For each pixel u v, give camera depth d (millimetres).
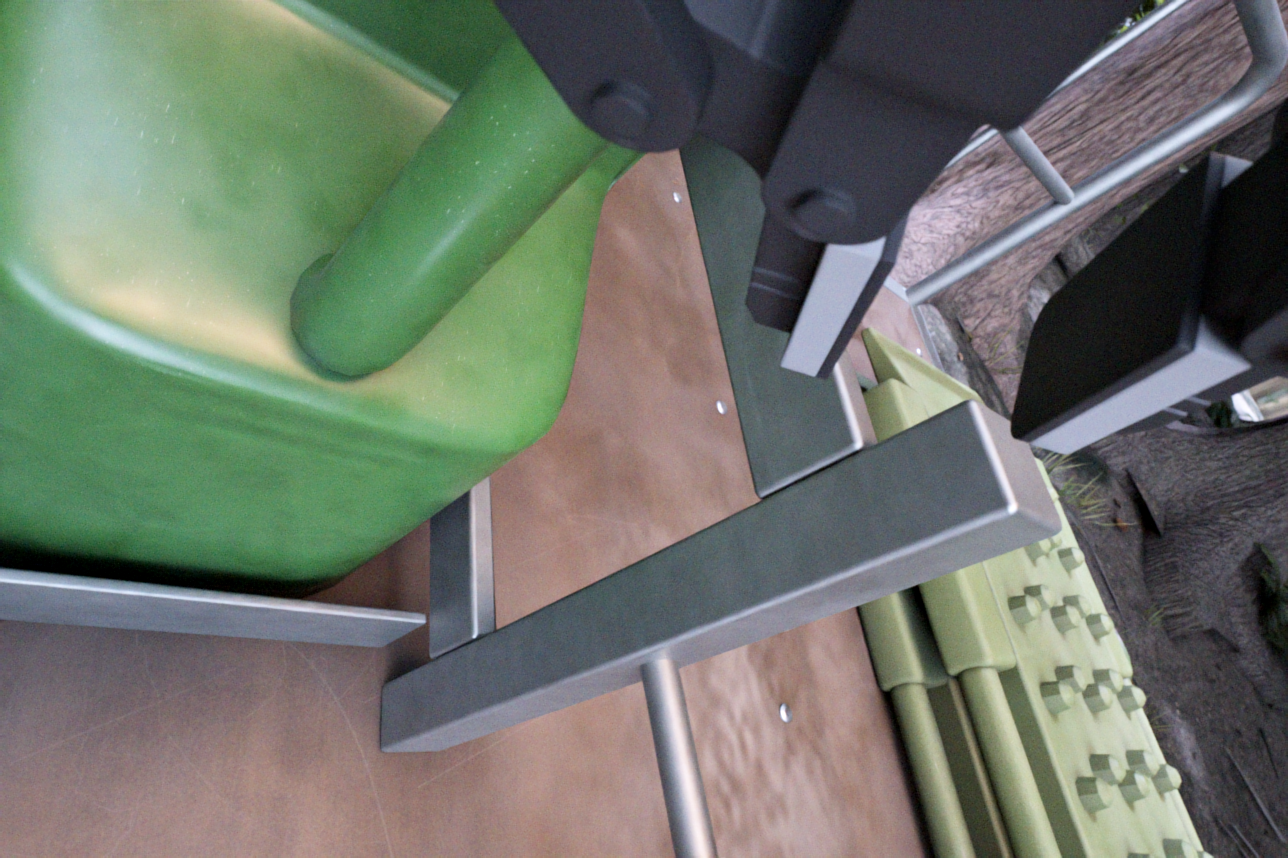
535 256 217
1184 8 2714
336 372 168
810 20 61
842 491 161
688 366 541
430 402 183
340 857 251
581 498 406
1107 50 694
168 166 152
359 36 187
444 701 251
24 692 214
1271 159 67
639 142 66
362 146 185
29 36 143
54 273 136
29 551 209
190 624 241
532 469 391
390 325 150
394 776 275
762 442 180
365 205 182
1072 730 512
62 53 145
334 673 276
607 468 432
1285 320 59
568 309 223
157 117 153
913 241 2932
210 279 153
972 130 52
